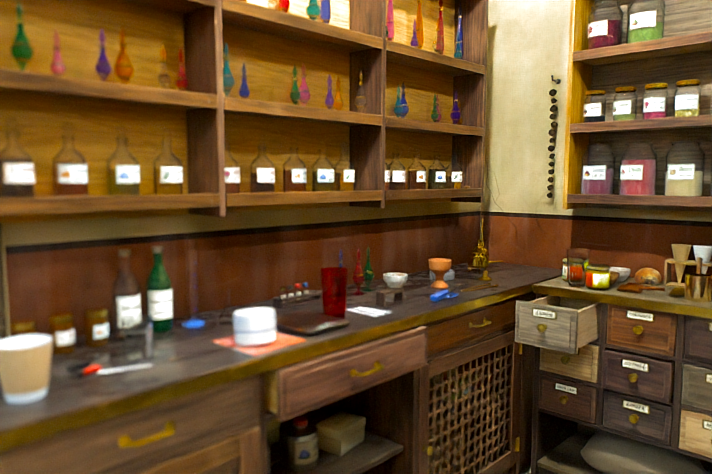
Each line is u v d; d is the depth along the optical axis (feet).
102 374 4.225
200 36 5.563
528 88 9.365
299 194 6.251
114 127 5.320
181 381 4.120
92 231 5.287
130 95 4.830
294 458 5.830
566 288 7.597
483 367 7.306
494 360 7.512
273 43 6.562
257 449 4.730
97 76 5.180
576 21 8.114
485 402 7.669
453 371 8.339
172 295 5.913
